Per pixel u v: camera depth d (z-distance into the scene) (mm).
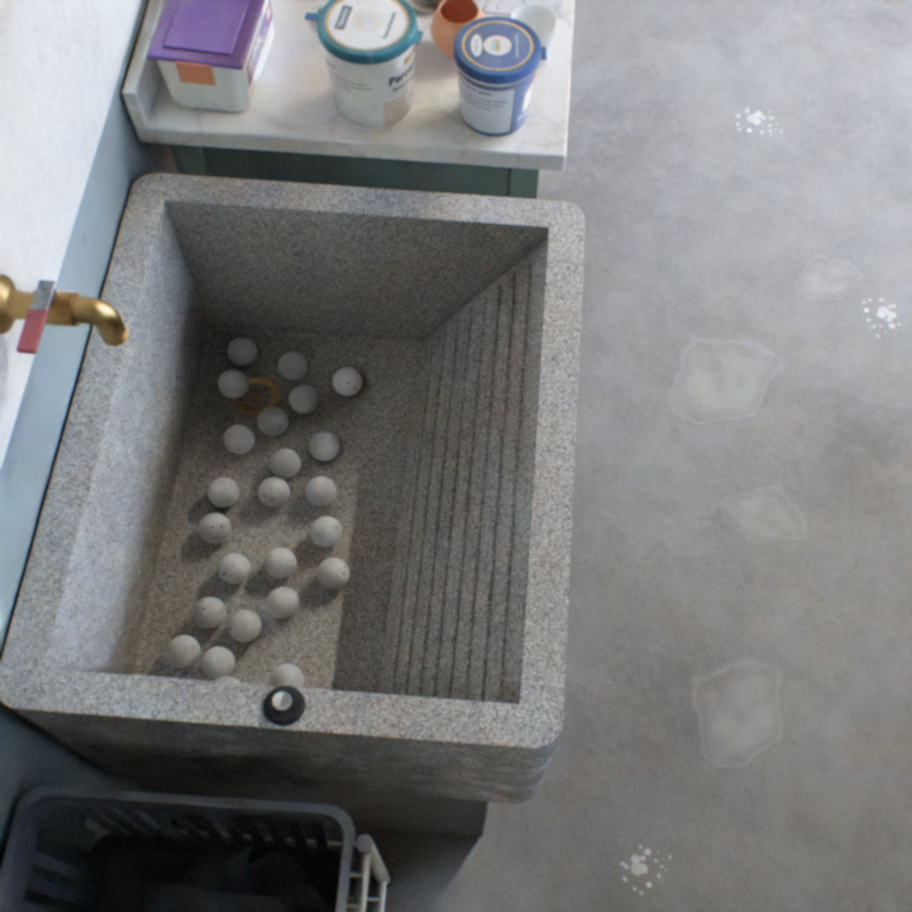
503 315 1489
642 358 2335
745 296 2411
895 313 2400
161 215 1433
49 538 1225
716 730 1988
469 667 1283
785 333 2371
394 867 1873
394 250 1499
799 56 2735
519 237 1455
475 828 1808
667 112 2643
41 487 1245
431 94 1476
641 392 2298
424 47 1514
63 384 1285
